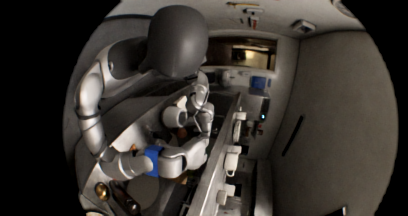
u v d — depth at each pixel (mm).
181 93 702
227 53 4997
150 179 442
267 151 3864
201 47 118
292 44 1616
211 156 381
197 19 80
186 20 71
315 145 1249
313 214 744
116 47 64
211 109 336
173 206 1840
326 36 626
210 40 2193
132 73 143
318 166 1065
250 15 927
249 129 3154
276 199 2132
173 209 1816
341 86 688
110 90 108
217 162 361
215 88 2351
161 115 516
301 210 1042
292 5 376
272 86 2411
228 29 1700
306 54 1400
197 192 263
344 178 526
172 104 624
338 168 671
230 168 512
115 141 240
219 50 3647
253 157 4225
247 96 2045
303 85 1723
